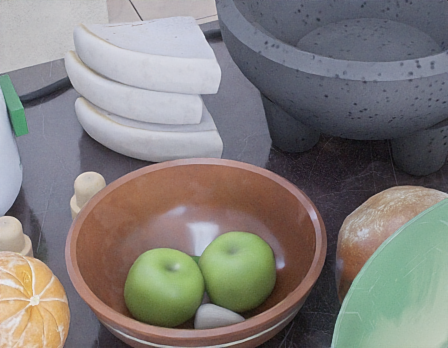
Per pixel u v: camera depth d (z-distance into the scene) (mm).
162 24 912
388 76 775
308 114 817
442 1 904
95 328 790
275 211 806
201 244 822
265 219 813
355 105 790
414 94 784
